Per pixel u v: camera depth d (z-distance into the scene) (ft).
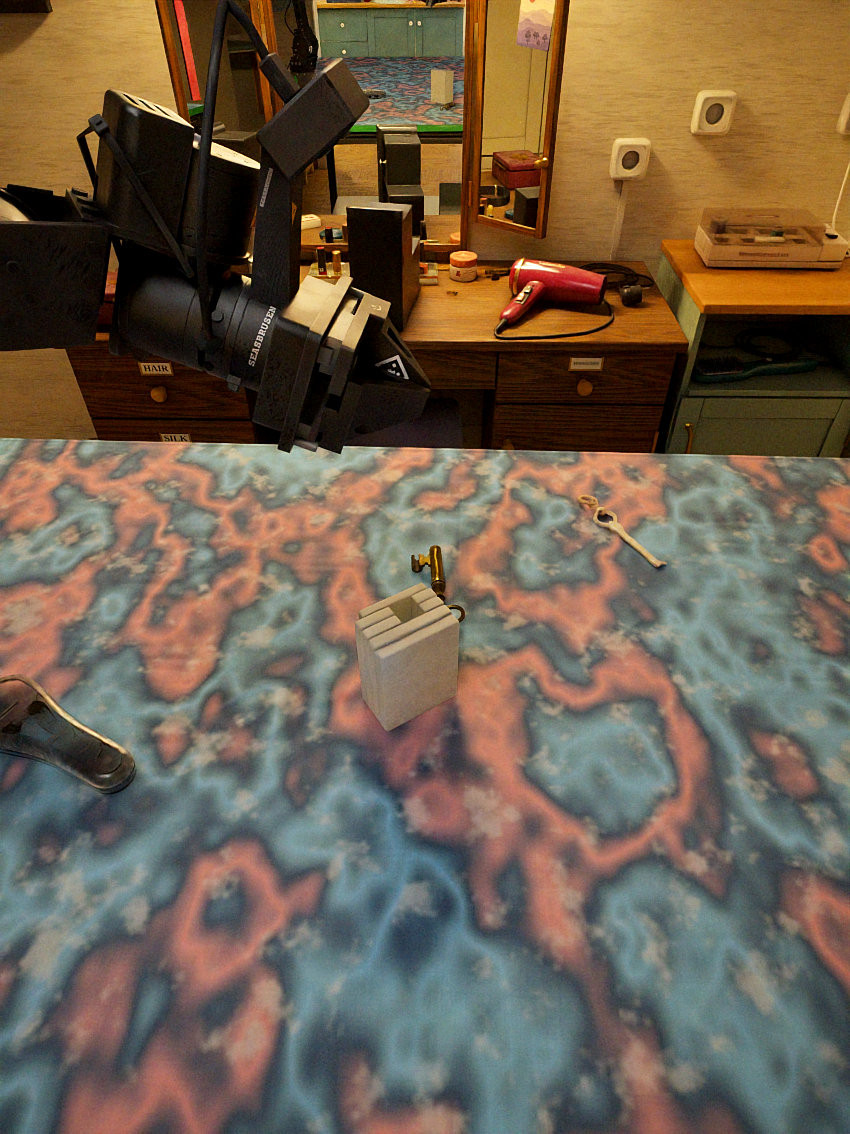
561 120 5.187
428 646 1.855
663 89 5.043
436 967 1.541
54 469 2.952
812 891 1.656
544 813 1.804
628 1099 1.367
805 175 5.385
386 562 2.512
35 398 6.852
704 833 1.762
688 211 5.576
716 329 5.949
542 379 4.937
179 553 2.555
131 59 5.008
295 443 1.267
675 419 5.367
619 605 2.348
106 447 3.072
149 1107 1.363
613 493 2.804
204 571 2.483
